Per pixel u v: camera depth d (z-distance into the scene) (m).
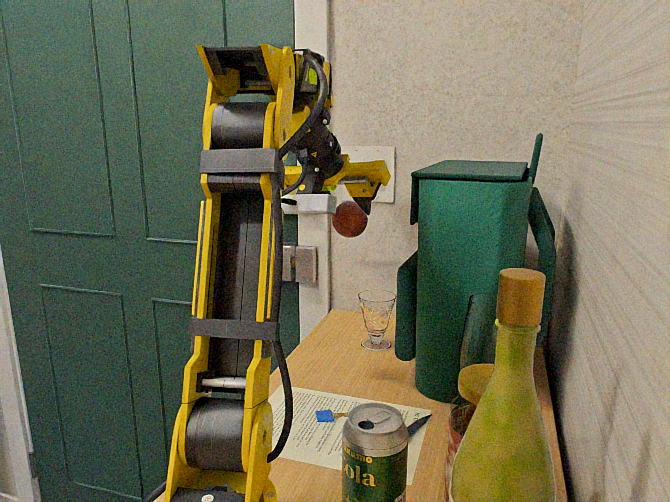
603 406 0.506
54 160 1.334
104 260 1.359
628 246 0.460
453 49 0.971
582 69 0.848
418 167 1.043
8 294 1.502
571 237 0.819
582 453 0.591
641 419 0.381
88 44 1.221
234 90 0.503
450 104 0.996
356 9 1.009
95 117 1.263
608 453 0.471
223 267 0.473
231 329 0.429
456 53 0.971
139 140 1.235
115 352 1.423
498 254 0.683
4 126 1.360
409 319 0.792
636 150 0.459
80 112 1.274
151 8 1.149
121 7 1.171
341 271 1.150
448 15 0.960
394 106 1.030
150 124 1.219
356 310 1.160
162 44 1.161
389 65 1.014
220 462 0.408
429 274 0.728
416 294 0.785
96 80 1.237
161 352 1.371
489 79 0.964
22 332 1.521
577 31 0.902
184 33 1.138
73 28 1.224
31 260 1.442
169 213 1.260
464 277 0.705
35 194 1.381
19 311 1.504
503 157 0.988
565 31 0.907
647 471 0.358
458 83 0.982
